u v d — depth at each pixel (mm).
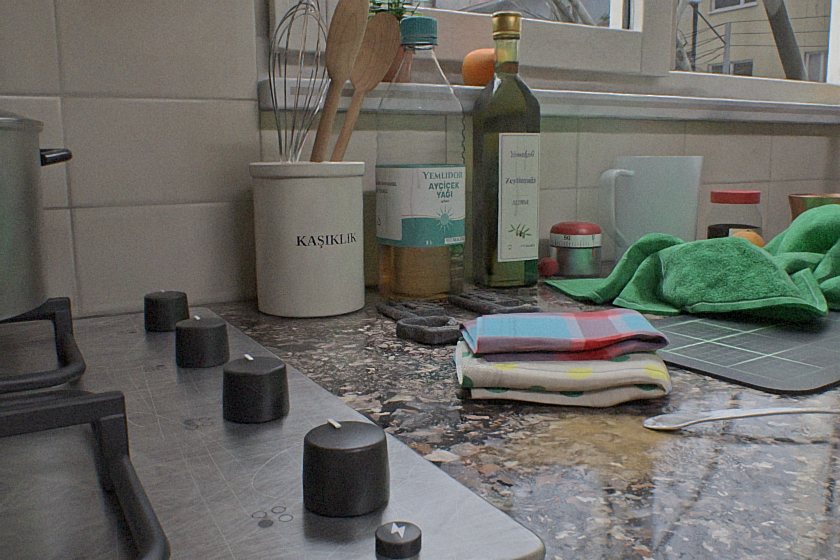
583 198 972
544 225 945
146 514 257
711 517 298
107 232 686
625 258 721
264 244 672
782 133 1162
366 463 288
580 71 1017
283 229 657
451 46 895
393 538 261
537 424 404
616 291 715
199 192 723
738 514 301
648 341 469
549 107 885
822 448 366
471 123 869
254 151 745
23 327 614
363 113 800
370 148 808
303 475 297
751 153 1130
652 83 1100
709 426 398
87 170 670
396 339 591
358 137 799
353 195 676
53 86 646
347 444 290
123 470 293
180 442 366
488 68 843
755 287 619
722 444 373
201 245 731
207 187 726
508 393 432
